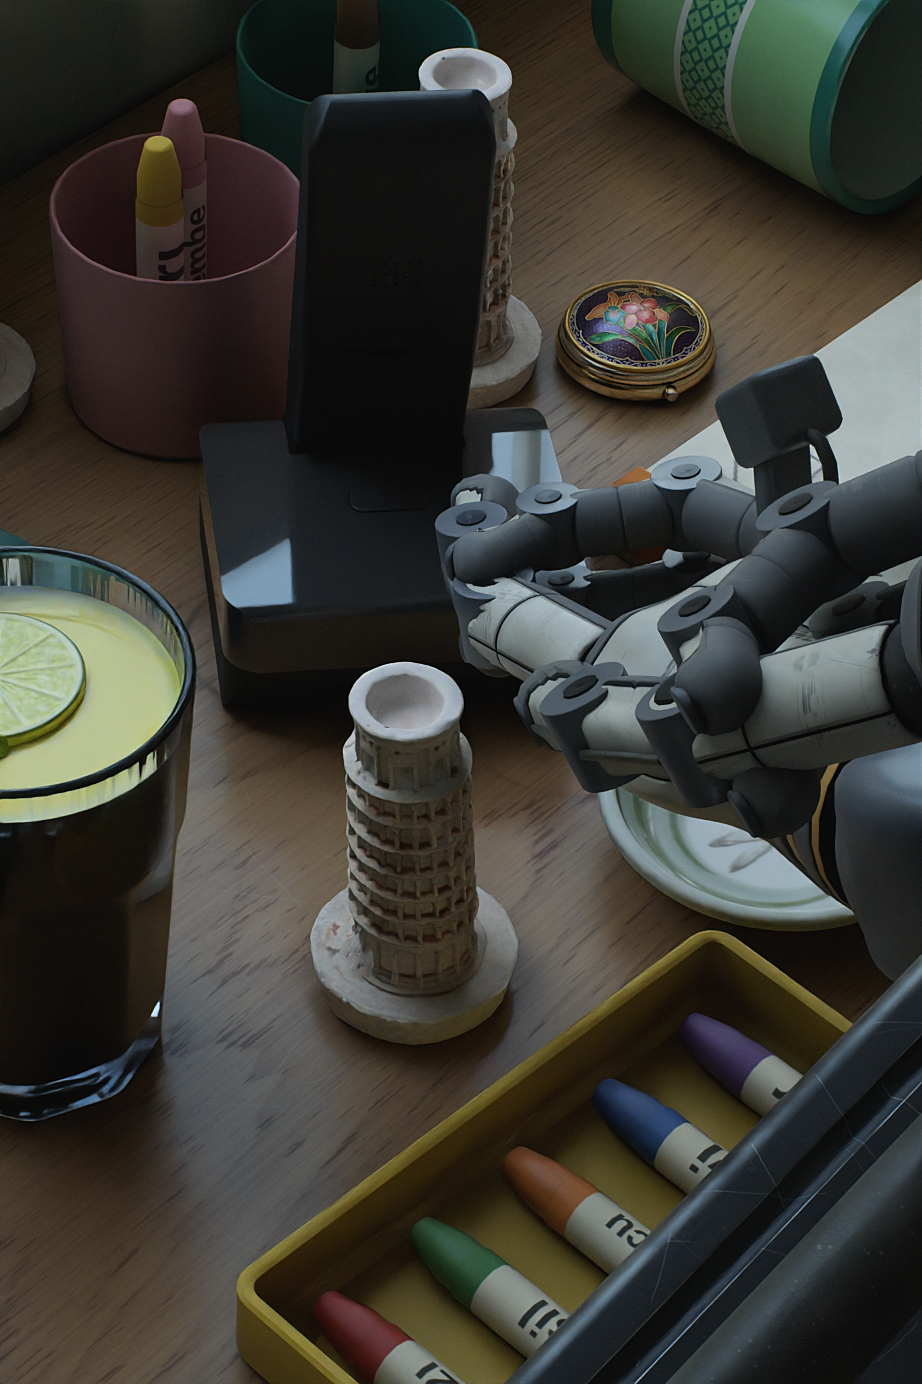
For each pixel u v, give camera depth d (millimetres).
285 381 1120
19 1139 925
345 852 1002
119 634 891
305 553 1022
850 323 1180
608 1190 917
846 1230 410
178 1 1247
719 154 1243
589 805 1019
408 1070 947
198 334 1078
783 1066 931
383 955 948
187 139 1083
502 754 1032
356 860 935
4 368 1124
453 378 1035
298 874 995
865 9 1158
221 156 1120
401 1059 950
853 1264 407
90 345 1093
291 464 1054
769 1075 928
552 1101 933
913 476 695
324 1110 937
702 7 1193
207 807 1012
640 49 1220
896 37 1242
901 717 656
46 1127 928
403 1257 899
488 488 938
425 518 1037
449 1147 904
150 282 1064
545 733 726
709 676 664
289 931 980
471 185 971
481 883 996
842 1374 404
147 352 1083
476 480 944
